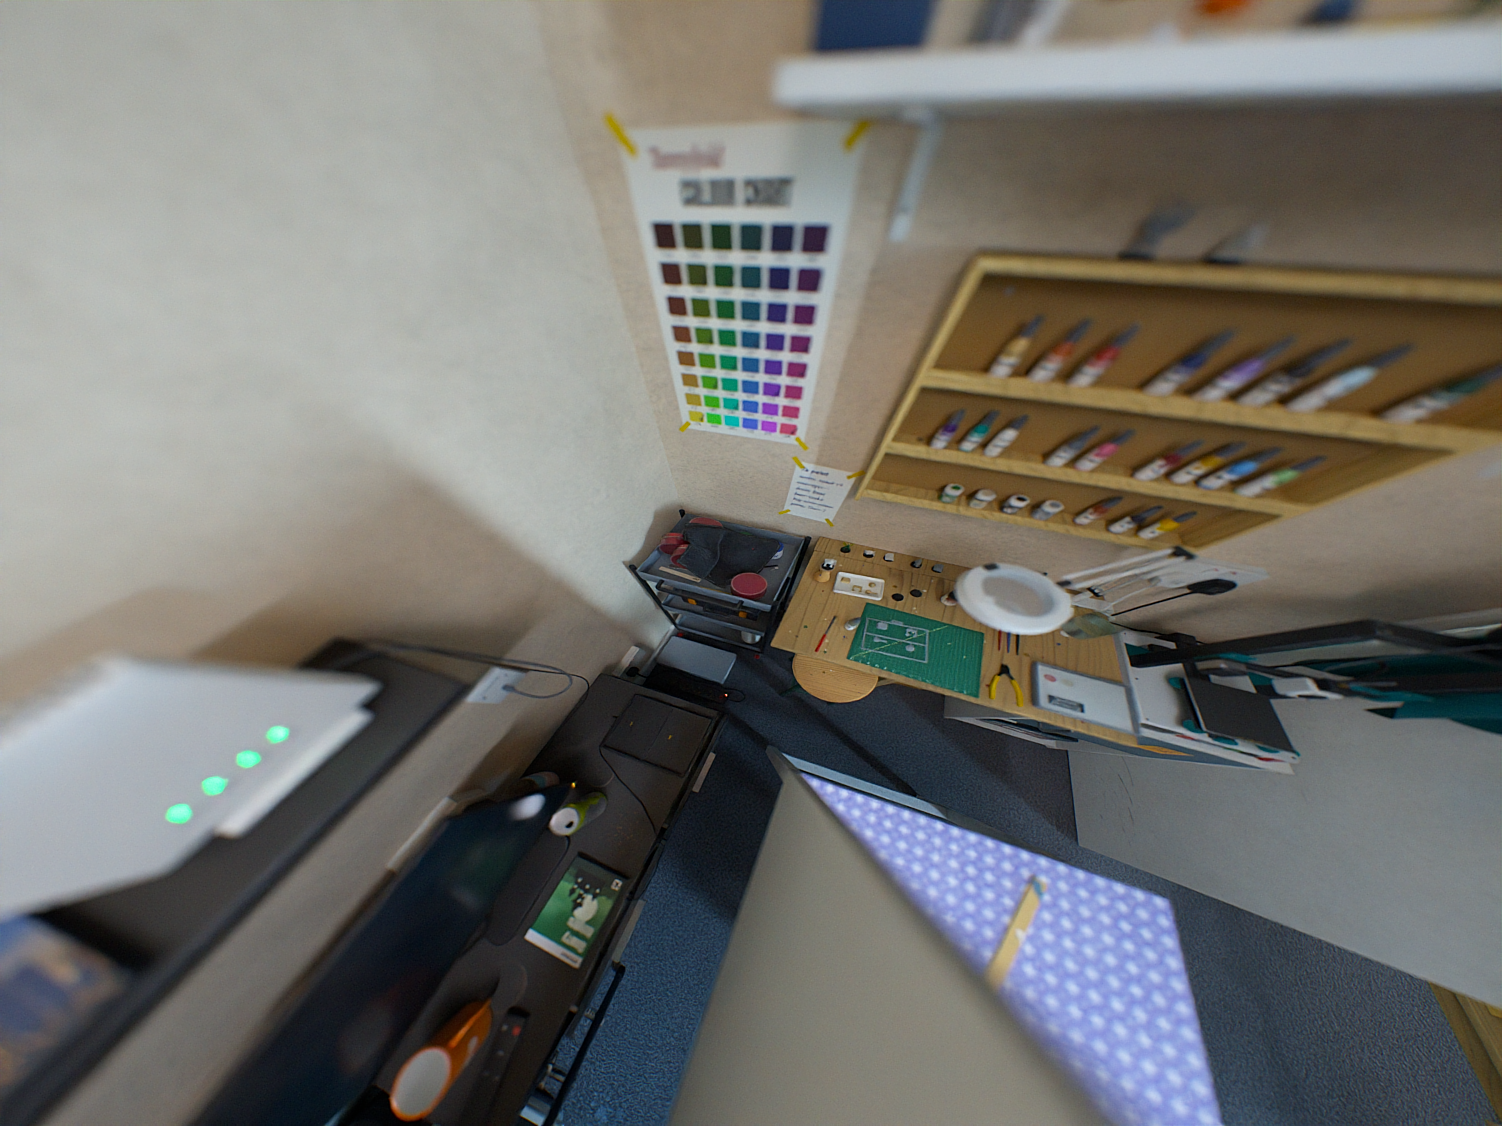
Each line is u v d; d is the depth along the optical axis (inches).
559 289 17.14
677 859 41.16
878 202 13.97
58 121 6.78
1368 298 12.45
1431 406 13.64
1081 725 25.45
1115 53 7.17
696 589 33.15
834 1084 6.32
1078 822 42.91
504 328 15.61
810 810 14.83
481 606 20.81
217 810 9.93
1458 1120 30.07
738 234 16.21
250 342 9.78
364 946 14.67
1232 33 9.25
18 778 6.88
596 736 33.00
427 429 14.53
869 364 19.85
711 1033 14.55
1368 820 24.48
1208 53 6.90
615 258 18.71
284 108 8.81
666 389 25.82
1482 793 21.27
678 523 38.06
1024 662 28.60
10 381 7.33
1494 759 21.37
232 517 10.79
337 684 11.42
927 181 13.10
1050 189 12.43
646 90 13.10
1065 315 15.29
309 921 19.09
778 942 11.84
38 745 6.93
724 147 13.83
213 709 8.99
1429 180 10.27
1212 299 13.58
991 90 7.95
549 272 16.37
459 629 20.07
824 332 18.99
